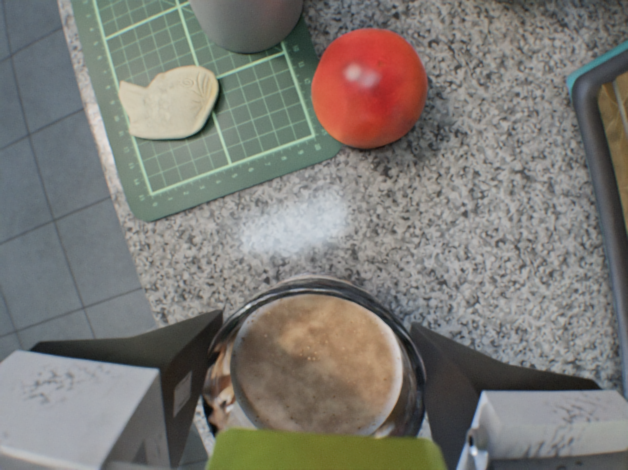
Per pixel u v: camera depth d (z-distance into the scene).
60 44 1.094
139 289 1.126
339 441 0.053
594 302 0.206
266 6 0.168
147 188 0.211
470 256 0.208
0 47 1.104
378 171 0.207
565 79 0.200
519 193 0.205
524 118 0.202
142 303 1.129
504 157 0.204
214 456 0.052
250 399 0.148
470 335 0.210
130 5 0.205
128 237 0.216
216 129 0.207
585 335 0.207
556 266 0.206
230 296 0.215
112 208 1.116
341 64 0.158
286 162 0.206
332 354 0.145
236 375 0.148
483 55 0.201
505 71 0.201
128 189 0.211
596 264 0.205
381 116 0.162
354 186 0.208
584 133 0.185
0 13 1.097
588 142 0.185
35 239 1.134
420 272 0.210
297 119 0.205
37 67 1.102
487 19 0.200
